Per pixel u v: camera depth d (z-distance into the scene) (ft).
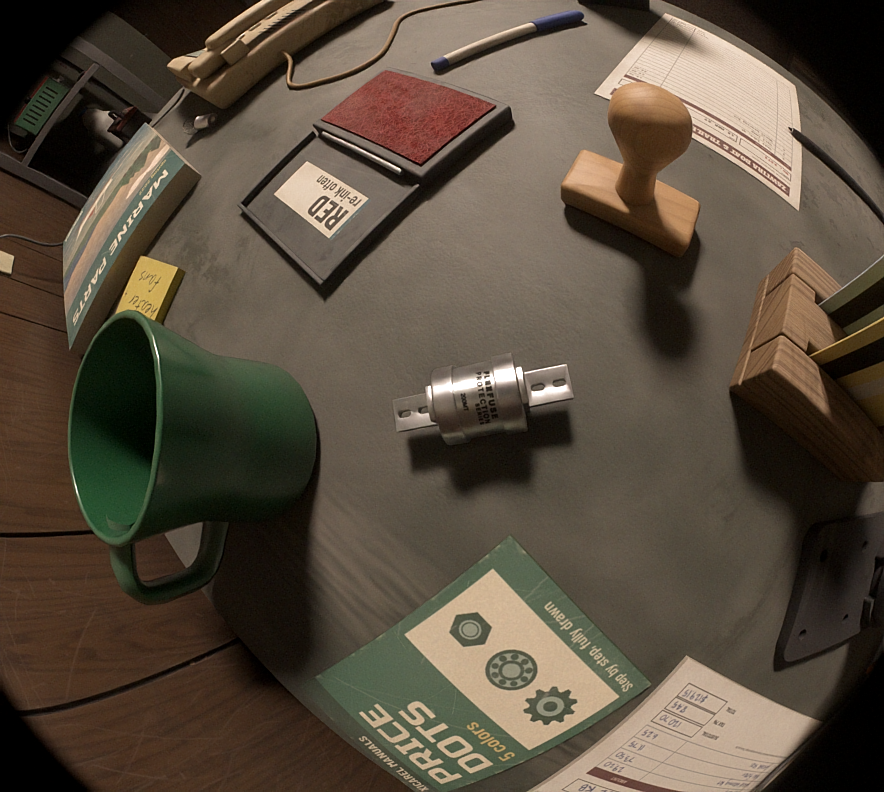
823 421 0.281
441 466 0.523
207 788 0.274
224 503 0.426
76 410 0.372
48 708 0.171
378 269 0.588
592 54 0.536
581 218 0.509
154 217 0.774
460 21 0.649
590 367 0.485
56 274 1.109
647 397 0.458
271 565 0.578
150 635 0.477
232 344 0.656
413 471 0.532
